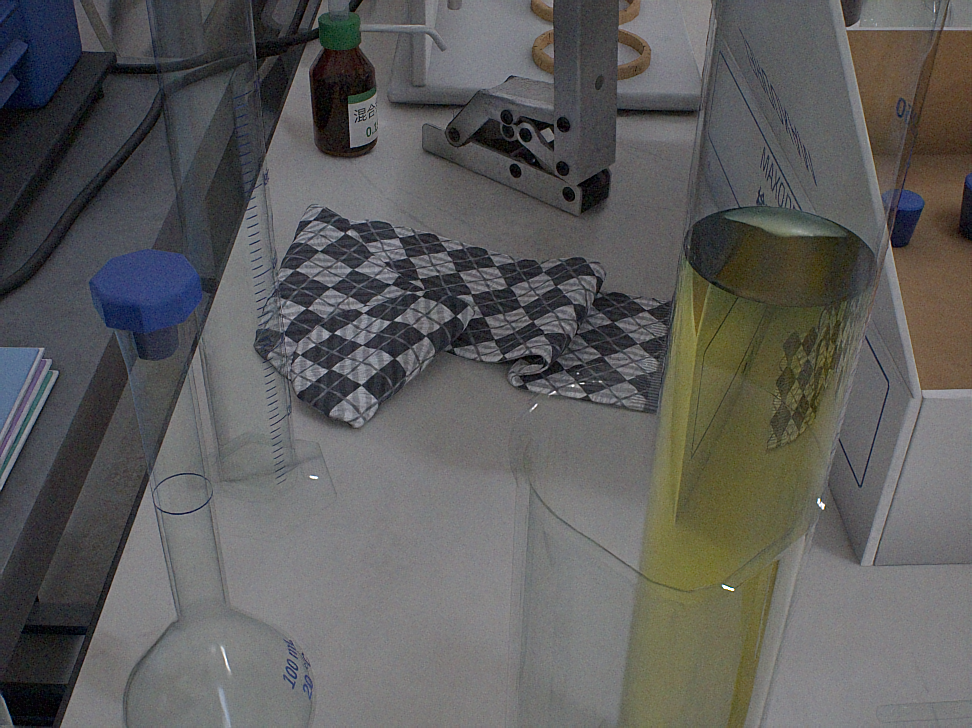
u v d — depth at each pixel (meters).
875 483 0.452
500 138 0.726
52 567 1.426
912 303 0.607
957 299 0.611
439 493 0.498
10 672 0.774
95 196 0.711
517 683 0.422
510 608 0.450
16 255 0.658
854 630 0.444
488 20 0.869
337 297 0.593
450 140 0.719
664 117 0.785
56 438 0.537
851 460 0.477
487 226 0.671
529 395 0.551
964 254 0.646
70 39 0.783
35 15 0.723
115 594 0.452
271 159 0.729
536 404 0.546
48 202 0.704
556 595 0.455
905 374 0.419
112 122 0.788
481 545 0.475
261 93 1.925
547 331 0.560
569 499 0.497
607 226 0.673
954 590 0.460
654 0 0.907
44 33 0.738
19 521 0.496
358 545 0.474
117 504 1.522
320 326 0.574
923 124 0.726
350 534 0.479
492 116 0.687
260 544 0.474
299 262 0.609
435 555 0.470
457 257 0.636
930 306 0.606
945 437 0.430
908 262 0.638
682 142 0.757
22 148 0.709
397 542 0.476
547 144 0.673
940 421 0.426
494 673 0.426
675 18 0.879
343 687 0.420
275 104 1.893
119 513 1.509
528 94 0.669
